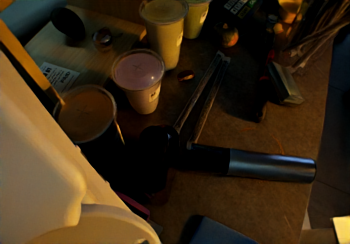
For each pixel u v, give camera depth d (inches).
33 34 28.51
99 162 17.70
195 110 19.90
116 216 3.03
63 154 2.41
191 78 21.37
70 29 21.16
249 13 24.89
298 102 19.41
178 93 20.63
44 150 2.21
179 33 17.80
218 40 22.04
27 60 11.65
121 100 20.22
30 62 11.89
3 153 2.04
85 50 21.91
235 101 20.39
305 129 19.30
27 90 3.96
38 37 22.83
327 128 59.55
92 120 12.75
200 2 19.88
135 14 22.53
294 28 25.11
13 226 2.20
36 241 2.65
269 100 20.52
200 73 21.68
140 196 16.64
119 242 3.11
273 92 20.93
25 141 2.10
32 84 13.59
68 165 2.39
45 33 23.09
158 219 15.94
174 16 16.68
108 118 12.83
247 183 17.19
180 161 17.88
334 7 16.33
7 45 10.20
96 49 20.96
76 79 20.31
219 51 23.01
